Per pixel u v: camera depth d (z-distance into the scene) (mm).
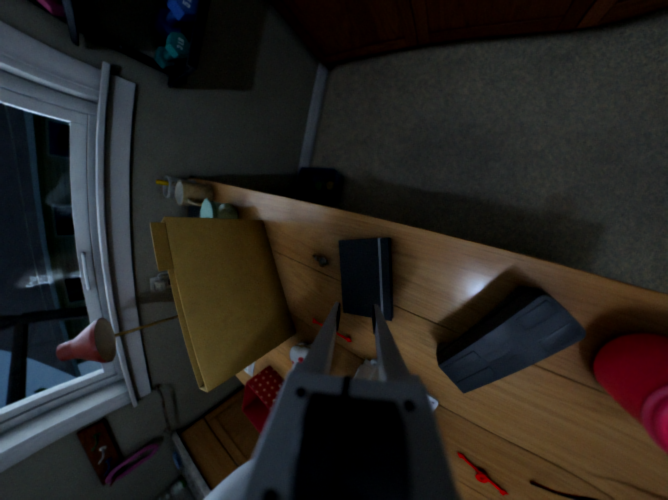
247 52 734
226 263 358
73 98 420
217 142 770
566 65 572
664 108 458
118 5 389
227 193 559
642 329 152
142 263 664
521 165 701
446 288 264
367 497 55
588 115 560
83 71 380
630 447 158
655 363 121
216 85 688
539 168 669
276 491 62
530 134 671
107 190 512
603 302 171
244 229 418
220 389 1199
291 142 1113
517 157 705
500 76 697
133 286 645
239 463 904
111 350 469
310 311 412
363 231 328
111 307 582
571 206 623
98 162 463
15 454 435
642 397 118
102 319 457
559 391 195
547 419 201
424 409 93
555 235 660
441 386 276
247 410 489
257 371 559
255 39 738
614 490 166
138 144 553
